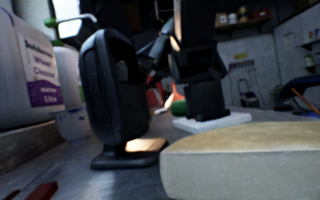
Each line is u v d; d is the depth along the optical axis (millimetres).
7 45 300
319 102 3439
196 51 265
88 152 243
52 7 804
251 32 4305
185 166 96
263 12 3931
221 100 252
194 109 256
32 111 321
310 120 202
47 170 182
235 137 107
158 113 516
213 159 90
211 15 226
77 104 562
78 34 814
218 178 89
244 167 84
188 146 106
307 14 3347
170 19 366
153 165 157
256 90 4340
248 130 118
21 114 303
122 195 117
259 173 81
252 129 119
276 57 4327
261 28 4201
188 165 95
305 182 75
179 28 242
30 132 268
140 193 115
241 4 4286
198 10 220
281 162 78
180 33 242
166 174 101
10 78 298
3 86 292
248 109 343
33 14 765
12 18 316
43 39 406
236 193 86
